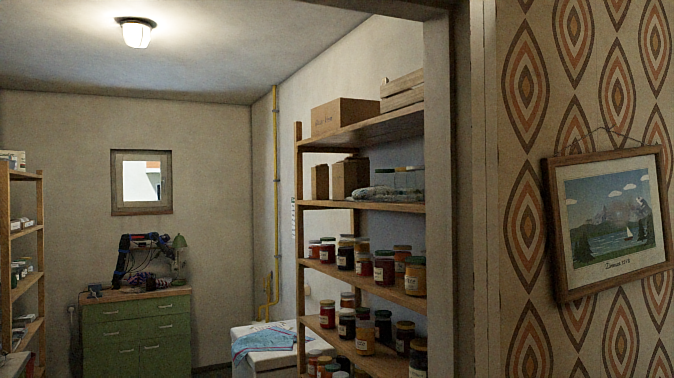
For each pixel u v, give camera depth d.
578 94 0.913
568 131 0.900
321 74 2.756
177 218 4.094
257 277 4.257
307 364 2.298
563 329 0.892
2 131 3.556
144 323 3.536
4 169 2.311
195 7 2.041
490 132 0.803
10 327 2.323
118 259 3.680
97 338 3.400
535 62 0.863
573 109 0.906
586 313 0.920
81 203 3.779
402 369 1.515
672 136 1.043
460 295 0.818
